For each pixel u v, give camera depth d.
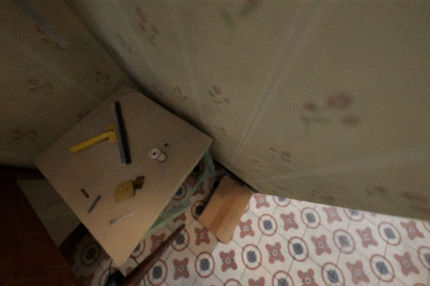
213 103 0.243
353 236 0.745
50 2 0.283
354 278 0.677
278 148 0.225
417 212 0.146
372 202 0.182
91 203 0.305
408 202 0.143
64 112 0.404
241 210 0.705
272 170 0.330
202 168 0.935
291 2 0.079
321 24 0.078
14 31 0.268
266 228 0.779
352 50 0.079
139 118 0.392
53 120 0.394
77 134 0.380
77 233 0.748
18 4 0.255
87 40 0.360
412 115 0.085
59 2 0.292
